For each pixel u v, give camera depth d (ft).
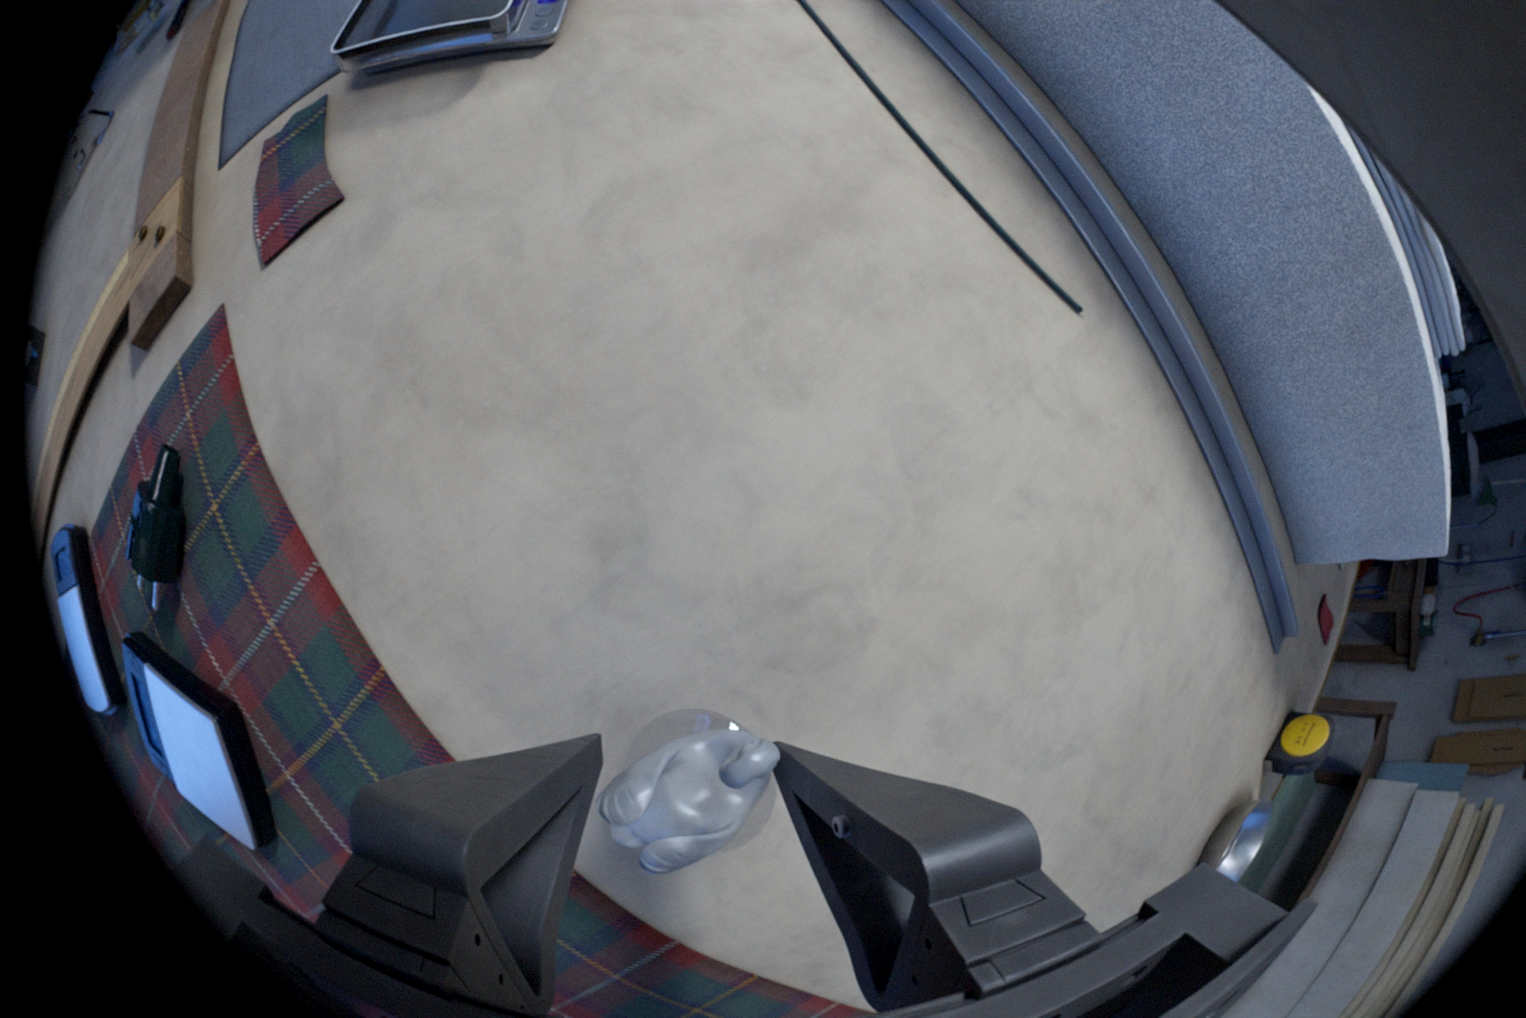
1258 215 0.838
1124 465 0.910
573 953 0.372
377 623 0.421
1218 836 0.851
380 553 0.444
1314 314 0.840
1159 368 1.016
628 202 0.654
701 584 0.600
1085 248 0.992
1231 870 0.843
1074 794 0.736
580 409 0.585
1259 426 1.123
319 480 0.419
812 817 0.294
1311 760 0.870
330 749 0.326
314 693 0.341
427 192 0.537
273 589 0.347
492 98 0.593
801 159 0.772
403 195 0.520
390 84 0.517
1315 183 0.685
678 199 0.683
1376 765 2.192
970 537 0.751
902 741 0.648
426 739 0.406
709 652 0.584
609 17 0.693
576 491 0.565
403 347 0.501
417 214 0.528
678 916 0.462
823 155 0.789
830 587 0.659
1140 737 0.820
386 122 0.512
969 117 0.947
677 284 0.661
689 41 0.742
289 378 0.414
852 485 0.698
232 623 0.289
